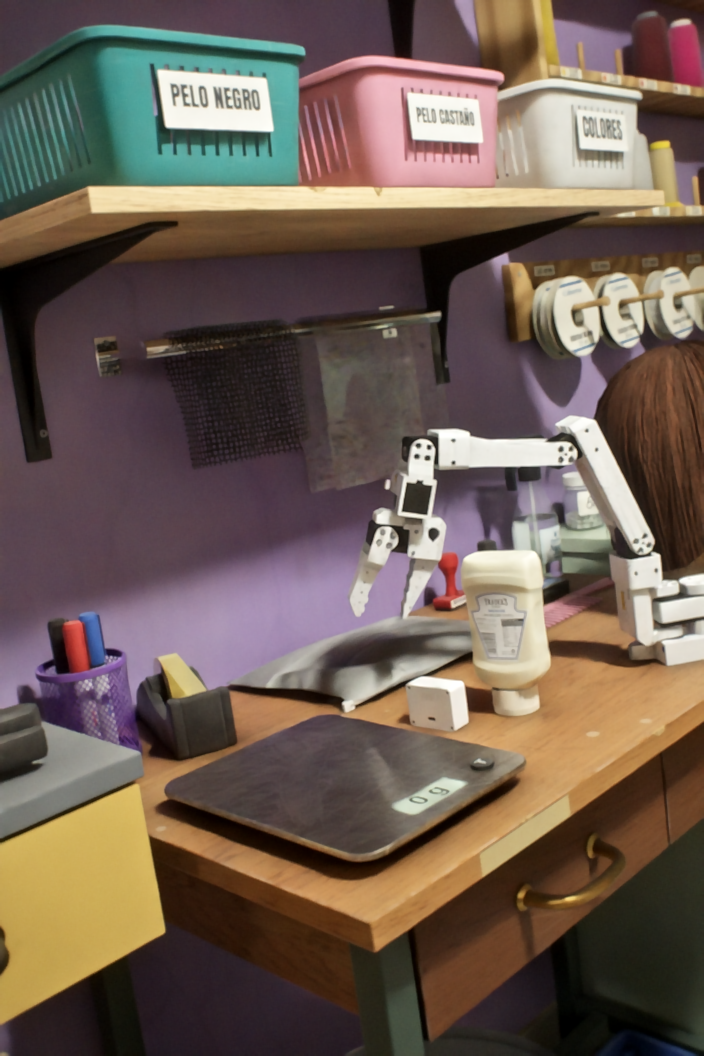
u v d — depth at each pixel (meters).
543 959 1.630
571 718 0.952
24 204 0.859
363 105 0.931
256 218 0.888
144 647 1.124
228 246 1.080
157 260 1.121
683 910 1.520
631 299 1.653
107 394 1.089
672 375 1.131
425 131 0.967
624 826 0.922
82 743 0.757
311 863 0.748
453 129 0.994
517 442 1.040
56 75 0.776
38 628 1.038
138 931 0.728
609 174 1.199
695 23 1.931
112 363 1.088
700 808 1.017
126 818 0.721
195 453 1.095
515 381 1.563
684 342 1.173
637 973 1.601
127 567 1.108
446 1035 1.146
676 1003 1.561
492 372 1.525
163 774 0.949
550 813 0.793
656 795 0.959
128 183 0.769
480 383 1.507
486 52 1.488
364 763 0.862
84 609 1.074
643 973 1.593
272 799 0.816
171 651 1.148
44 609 1.043
